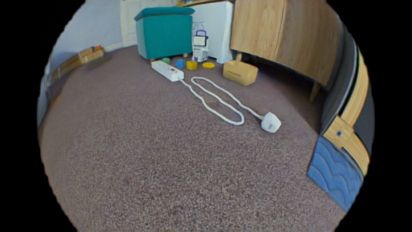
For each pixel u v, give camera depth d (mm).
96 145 261
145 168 236
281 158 270
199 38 718
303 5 277
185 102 431
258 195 205
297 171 240
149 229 147
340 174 205
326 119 325
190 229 157
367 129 142
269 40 525
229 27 691
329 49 305
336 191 169
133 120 346
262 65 933
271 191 209
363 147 159
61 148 219
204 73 662
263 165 256
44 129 239
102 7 997
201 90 505
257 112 409
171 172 236
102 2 905
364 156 144
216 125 350
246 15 539
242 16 560
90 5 716
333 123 266
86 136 277
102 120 336
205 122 357
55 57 735
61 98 450
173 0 2746
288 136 328
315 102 524
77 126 302
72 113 352
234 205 192
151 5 1542
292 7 331
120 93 470
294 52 456
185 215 175
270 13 437
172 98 447
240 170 247
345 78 225
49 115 323
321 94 636
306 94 585
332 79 587
